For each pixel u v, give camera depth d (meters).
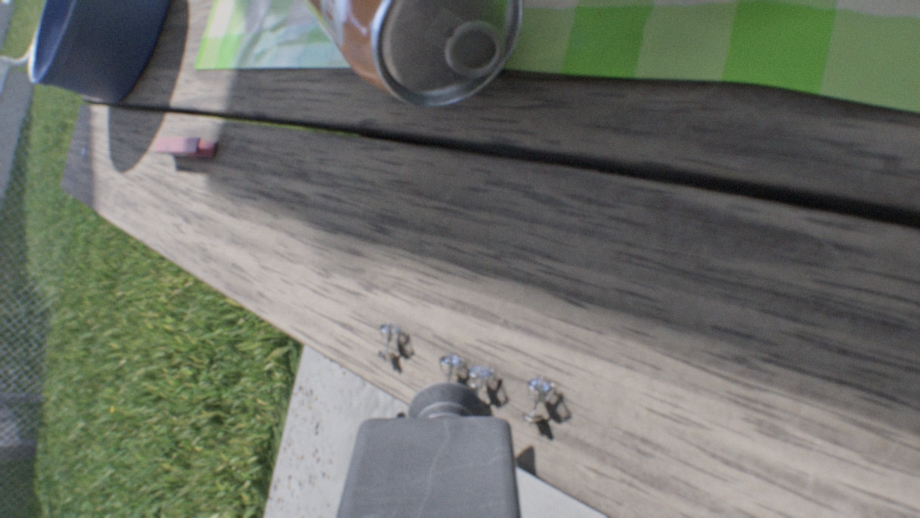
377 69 0.181
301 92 0.305
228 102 0.360
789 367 0.142
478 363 0.205
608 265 0.179
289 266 0.288
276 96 0.322
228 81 0.366
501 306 0.203
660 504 0.157
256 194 0.319
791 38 0.150
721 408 0.151
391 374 0.232
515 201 0.205
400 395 0.227
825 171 0.142
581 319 0.182
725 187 0.173
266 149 0.320
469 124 0.224
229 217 0.336
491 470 0.104
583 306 0.183
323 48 0.296
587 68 0.192
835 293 0.137
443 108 0.235
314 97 0.296
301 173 0.293
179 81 0.422
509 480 0.102
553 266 0.192
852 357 0.133
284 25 0.327
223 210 0.342
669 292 0.166
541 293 0.193
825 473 0.132
